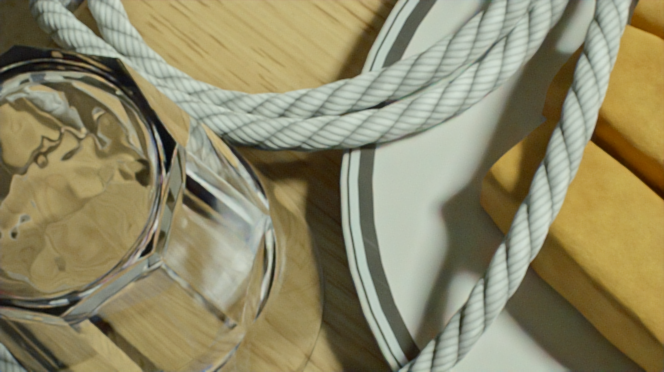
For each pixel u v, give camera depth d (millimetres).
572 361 464
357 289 468
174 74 496
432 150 480
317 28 506
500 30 473
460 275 471
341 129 470
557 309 468
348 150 478
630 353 454
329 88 475
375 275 469
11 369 480
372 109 481
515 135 482
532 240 438
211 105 483
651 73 454
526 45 476
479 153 482
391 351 463
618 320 443
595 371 462
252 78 504
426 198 477
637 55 457
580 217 445
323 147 473
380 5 505
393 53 485
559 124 445
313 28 506
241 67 506
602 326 455
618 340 453
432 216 476
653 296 437
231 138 479
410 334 464
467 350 446
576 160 441
